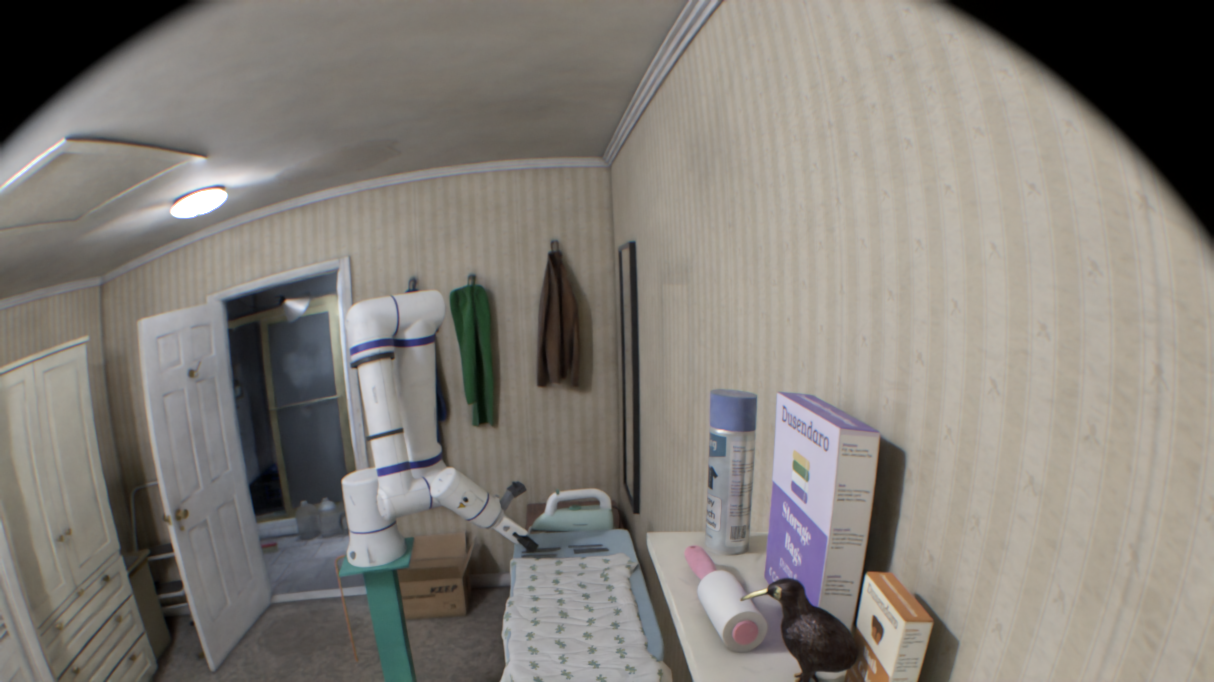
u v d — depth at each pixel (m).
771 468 1.012
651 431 2.245
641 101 1.345
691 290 1.364
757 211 0.810
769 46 0.485
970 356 0.409
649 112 1.359
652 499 2.366
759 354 0.976
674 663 2.126
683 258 1.381
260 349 4.937
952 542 0.508
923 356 0.487
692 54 0.802
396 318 1.574
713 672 0.677
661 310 1.777
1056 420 0.319
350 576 4.066
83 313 2.325
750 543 0.953
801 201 0.641
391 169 2.218
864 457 0.570
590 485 3.503
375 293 2.795
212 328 2.666
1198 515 0.192
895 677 0.537
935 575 0.547
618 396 3.212
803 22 0.359
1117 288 0.195
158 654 3.351
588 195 2.529
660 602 2.351
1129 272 0.174
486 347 2.948
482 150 2.097
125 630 2.759
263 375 5.097
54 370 1.821
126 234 1.727
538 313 2.882
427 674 3.100
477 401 3.196
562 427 3.306
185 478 2.741
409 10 0.581
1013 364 0.352
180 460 2.669
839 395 0.703
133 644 2.986
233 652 3.361
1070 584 0.342
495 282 2.815
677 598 0.811
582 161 2.381
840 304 0.634
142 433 3.069
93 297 2.365
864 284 0.559
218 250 2.477
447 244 2.666
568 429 3.314
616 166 2.233
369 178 2.322
